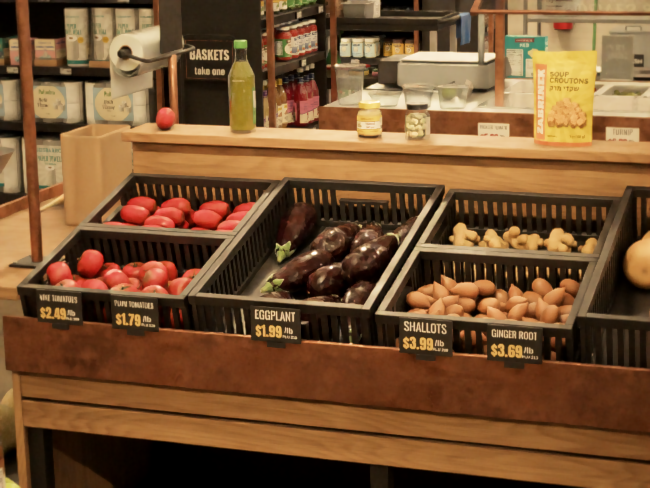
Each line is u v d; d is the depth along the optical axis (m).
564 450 3.181
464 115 5.594
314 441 3.363
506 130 5.555
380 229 3.686
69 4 8.144
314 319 3.295
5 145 8.017
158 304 3.399
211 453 4.205
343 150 3.827
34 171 3.738
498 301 3.343
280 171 3.915
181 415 3.464
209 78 7.477
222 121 7.559
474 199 3.709
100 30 7.706
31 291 3.496
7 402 4.227
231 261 3.549
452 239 3.659
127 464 4.120
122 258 3.764
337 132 3.944
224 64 7.436
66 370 3.498
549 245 3.577
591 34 10.781
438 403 3.221
